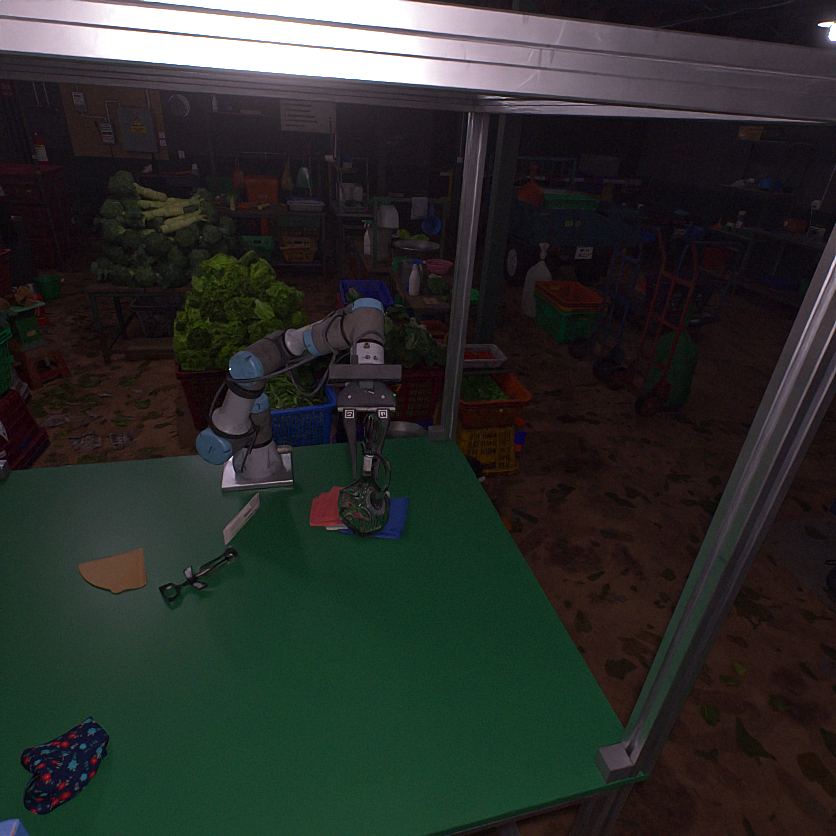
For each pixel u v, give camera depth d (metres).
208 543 1.227
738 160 7.392
